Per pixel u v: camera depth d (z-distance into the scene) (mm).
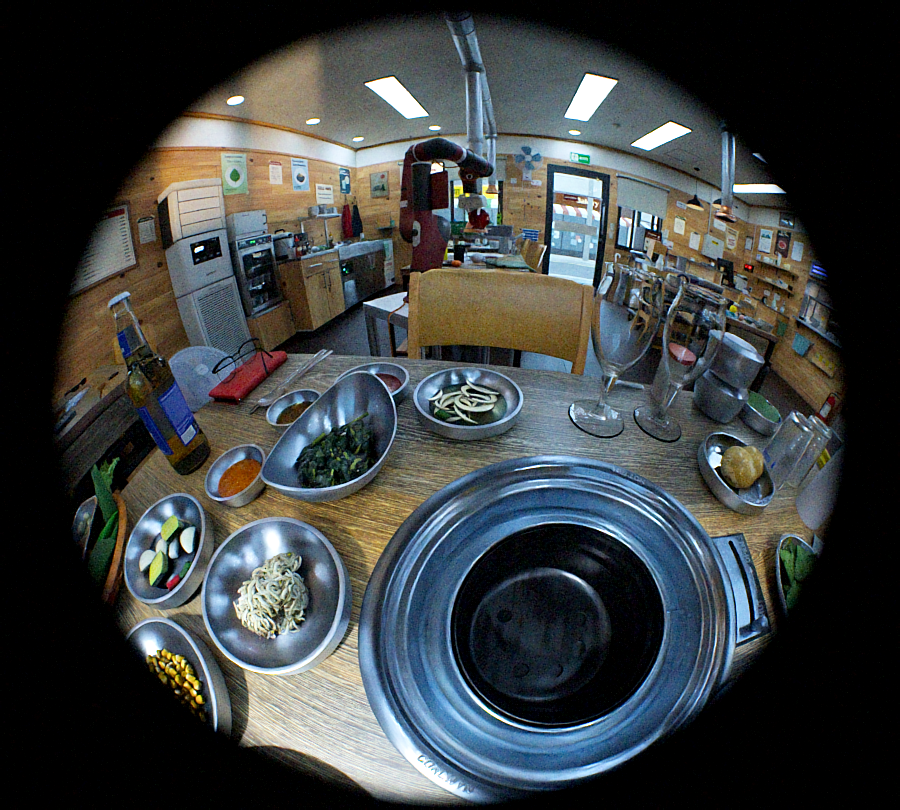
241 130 1239
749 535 163
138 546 144
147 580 125
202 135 906
